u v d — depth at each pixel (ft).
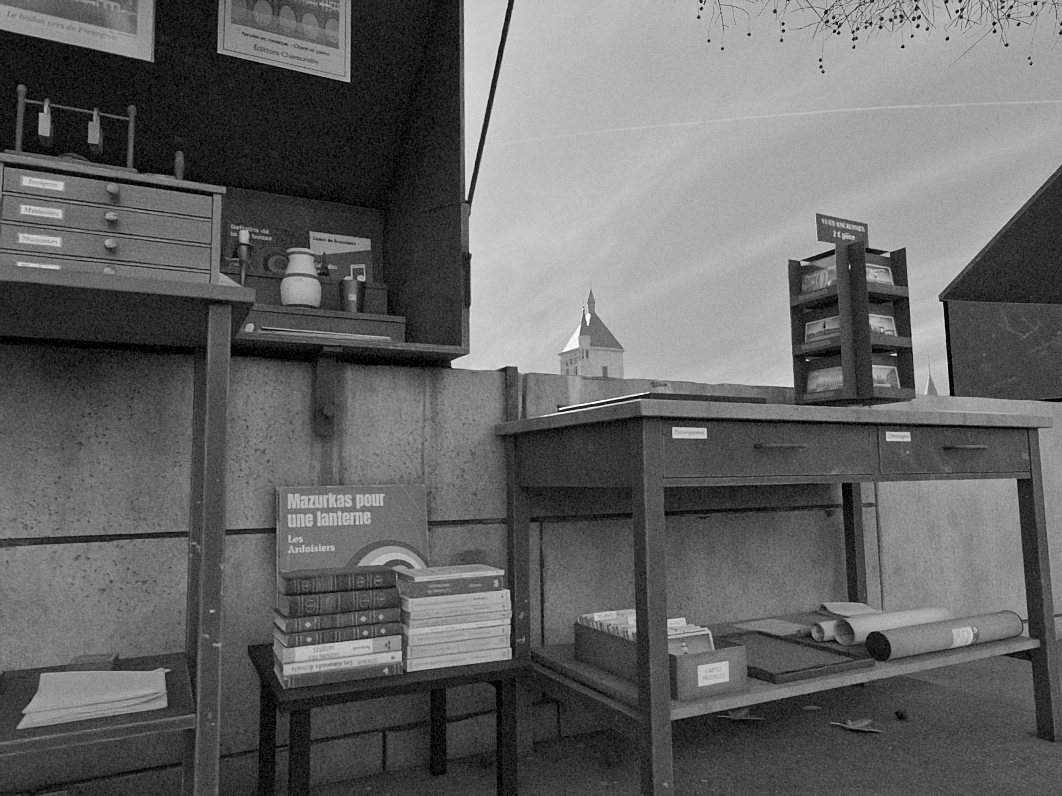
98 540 4.605
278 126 6.628
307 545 4.989
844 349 6.422
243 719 4.850
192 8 5.745
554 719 5.814
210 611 3.315
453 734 5.442
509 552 5.629
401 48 6.422
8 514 4.390
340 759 5.060
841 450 4.845
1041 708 5.648
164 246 3.738
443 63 5.991
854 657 5.048
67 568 4.496
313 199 7.251
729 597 6.765
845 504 7.310
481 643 4.265
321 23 5.300
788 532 7.169
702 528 6.713
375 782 5.010
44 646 4.405
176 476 4.813
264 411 5.100
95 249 3.598
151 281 3.279
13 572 4.372
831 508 7.480
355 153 7.031
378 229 7.452
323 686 3.811
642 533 4.108
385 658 4.008
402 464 5.501
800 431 4.695
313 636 3.857
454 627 4.211
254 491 5.018
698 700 4.259
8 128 6.013
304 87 6.436
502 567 5.783
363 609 4.043
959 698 6.669
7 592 4.349
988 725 5.951
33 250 3.481
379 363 5.819
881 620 5.672
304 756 3.668
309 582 3.929
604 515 6.280
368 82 6.561
